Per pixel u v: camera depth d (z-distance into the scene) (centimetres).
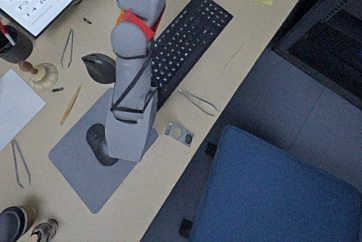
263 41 97.9
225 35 99.0
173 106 90.9
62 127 89.9
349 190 106.8
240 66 94.9
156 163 85.4
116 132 60.4
